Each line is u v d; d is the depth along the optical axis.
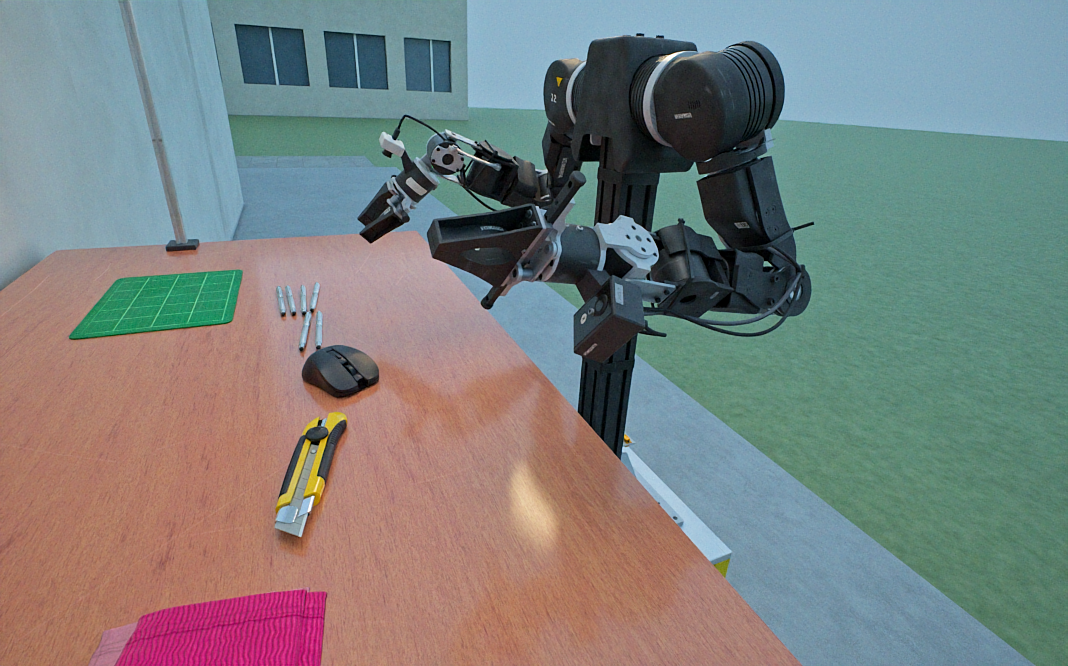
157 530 0.472
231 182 4.703
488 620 0.406
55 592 0.412
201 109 3.641
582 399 0.899
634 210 0.733
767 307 0.579
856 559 1.516
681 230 0.558
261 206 5.436
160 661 0.356
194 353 0.778
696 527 0.957
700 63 0.524
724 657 0.386
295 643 0.374
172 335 0.829
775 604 1.368
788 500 1.730
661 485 1.057
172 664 0.355
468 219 0.434
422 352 0.812
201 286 1.023
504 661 0.377
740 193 0.565
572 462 0.584
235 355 0.778
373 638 0.388
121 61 1.990
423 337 0.861
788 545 1.553
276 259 1.205
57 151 1.352
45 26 1.382
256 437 0.601
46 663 0.362
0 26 1.158
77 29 1.598
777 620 1.326
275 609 0.396
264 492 0.522
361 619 0.402
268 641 0.373
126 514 0.488
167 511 0.493
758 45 0.544
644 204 0.747
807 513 1.678
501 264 0.462
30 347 0.774
